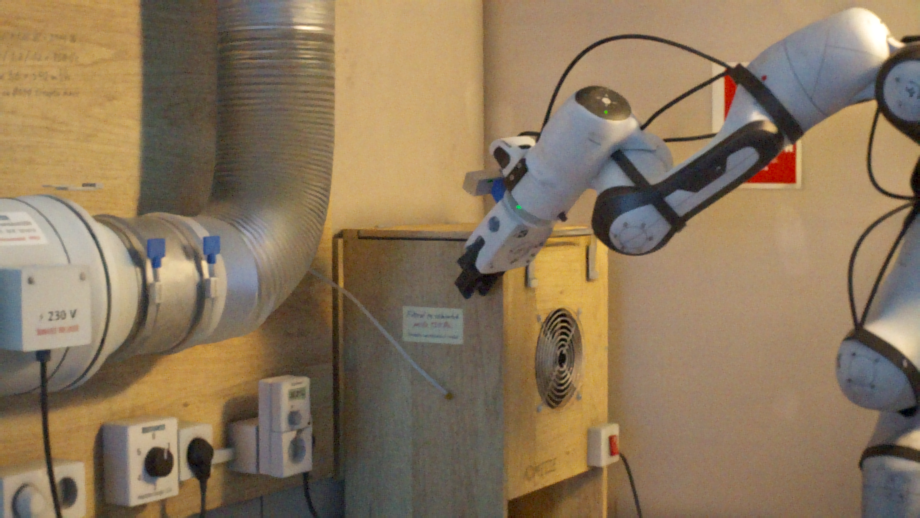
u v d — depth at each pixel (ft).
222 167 6.160
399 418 7.276
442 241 7.154
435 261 7.173
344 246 7.452
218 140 6.232
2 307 4.562
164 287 5.357
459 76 8.510
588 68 8.380
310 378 7.209
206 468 6.236
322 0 6.185
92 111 6.003
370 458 7.365
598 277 7.820
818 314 7.664
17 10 5.663
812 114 5.868
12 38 5.642
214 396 6.614
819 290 7.663
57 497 4.780
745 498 7.863
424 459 7.200
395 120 7.960
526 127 8.586
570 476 7.548
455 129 8.468
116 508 6.078
